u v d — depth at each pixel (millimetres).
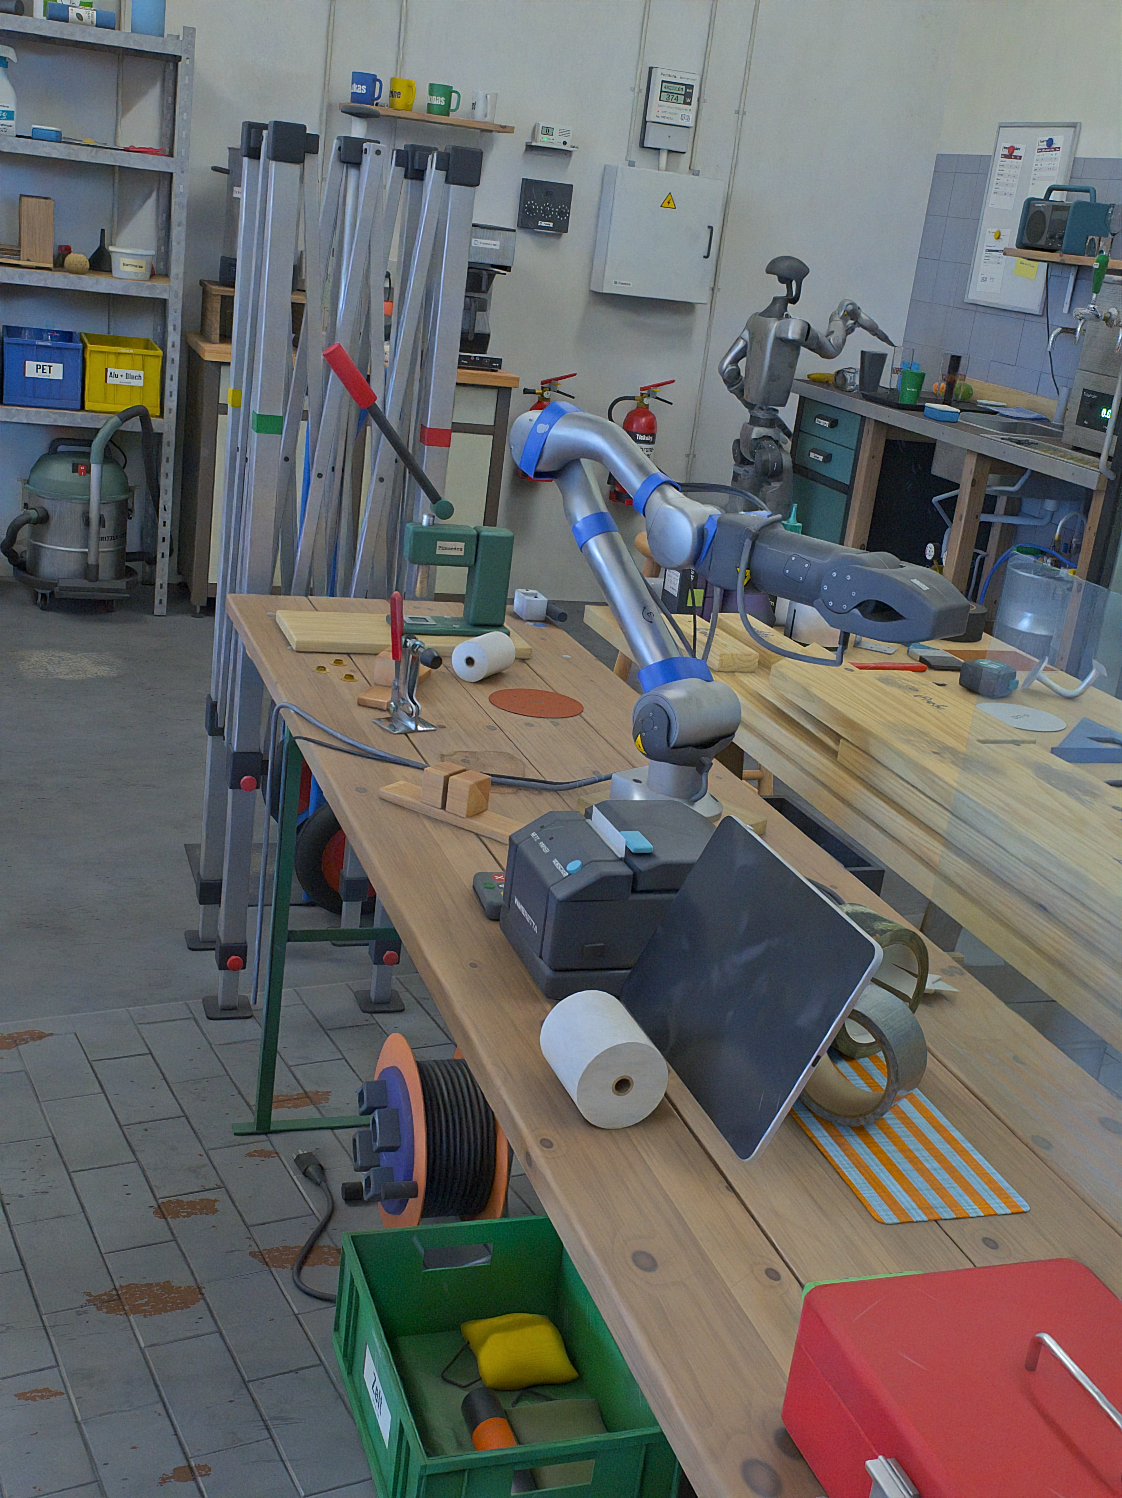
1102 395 4495
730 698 1779
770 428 5613
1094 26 5249
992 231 5729
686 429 6138
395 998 2996
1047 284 5400
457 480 5451
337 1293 2059
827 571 1587
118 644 4935
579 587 6209
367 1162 2260
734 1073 1177
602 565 1799
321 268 2655
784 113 5864
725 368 5723
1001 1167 1208
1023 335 5581
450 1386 2033
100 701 4409
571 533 6128
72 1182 2359
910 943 1330
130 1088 2612
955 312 5967
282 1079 2694
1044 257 5117
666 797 1767
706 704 1749
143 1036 2771
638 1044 1175
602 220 5733
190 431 5406
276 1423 1954
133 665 4753
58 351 4974
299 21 5265
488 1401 1949
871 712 1923
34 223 4852
